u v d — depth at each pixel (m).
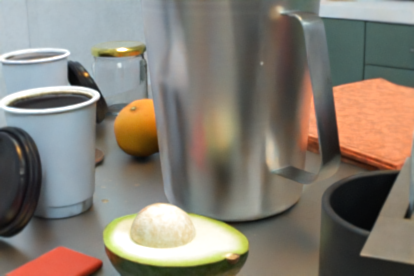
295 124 0.474
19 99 0.513
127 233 0.395
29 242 0.463
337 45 2.014
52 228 0.486
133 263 0.361
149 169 0.606
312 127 0.669
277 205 0.487
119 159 0.636
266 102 0.451
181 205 0.497
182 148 0.475
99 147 0.674
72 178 0.494
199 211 0.486
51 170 0.485
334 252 0.253
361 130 0.654
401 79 1.903
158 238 0.374
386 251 0.221
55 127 0.473
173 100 0.465
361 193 0.297
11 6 1.879
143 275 0.362
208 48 0.436
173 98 0.465
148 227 0.377
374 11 1.903
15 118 0.474
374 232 0.236
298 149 0.487
